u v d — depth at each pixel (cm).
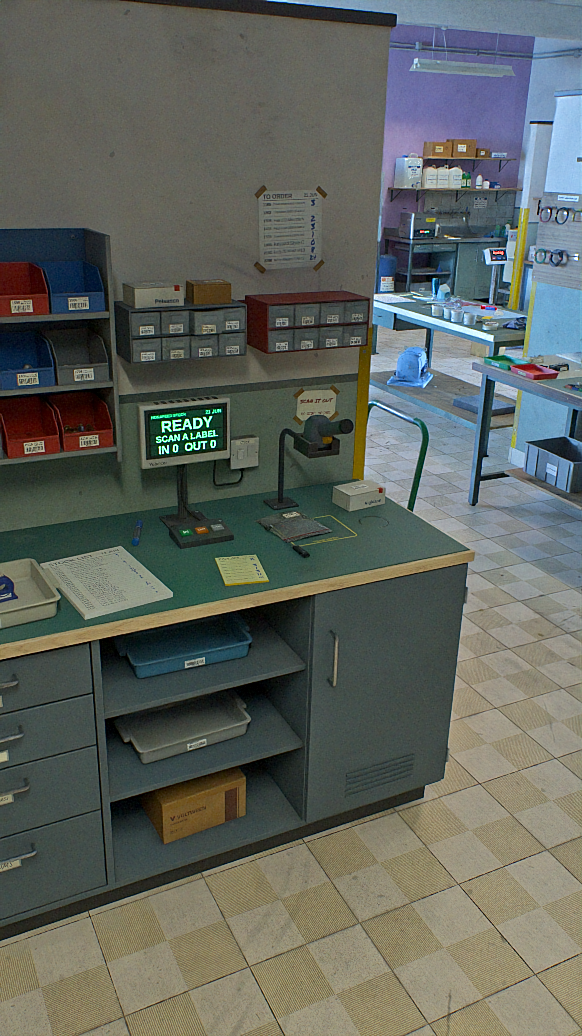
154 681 213.7
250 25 216.3
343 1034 194.9
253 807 245.1
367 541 232.6
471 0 931.1
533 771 279.4
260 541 231.0
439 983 207.3
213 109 219.5
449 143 1084.1
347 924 222.3
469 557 229.1
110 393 216.6
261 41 218.8
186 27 210.1
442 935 220.0
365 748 238.6
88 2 199.3
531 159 888.3
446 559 225.7
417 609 228.5
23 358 218.7
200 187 225.0
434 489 513.5
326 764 234.2
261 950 214.5
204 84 216.5
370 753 240.2
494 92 1108.8
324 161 237.1
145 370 235.9
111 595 198.5
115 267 222.7
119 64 206.5
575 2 966.6
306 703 226.0
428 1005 202.0
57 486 236.8
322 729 229.0
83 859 212.0
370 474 534.9
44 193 209.3
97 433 215.3
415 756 248.7
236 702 239.3
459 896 231.6
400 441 598.2
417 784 253.4
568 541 448.2
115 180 215.3
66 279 216.8
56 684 191.5
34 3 194.8
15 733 191.4
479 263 1113.9
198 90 216.3
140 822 238.7
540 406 529.6
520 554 432.0
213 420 231.4
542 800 266.9
